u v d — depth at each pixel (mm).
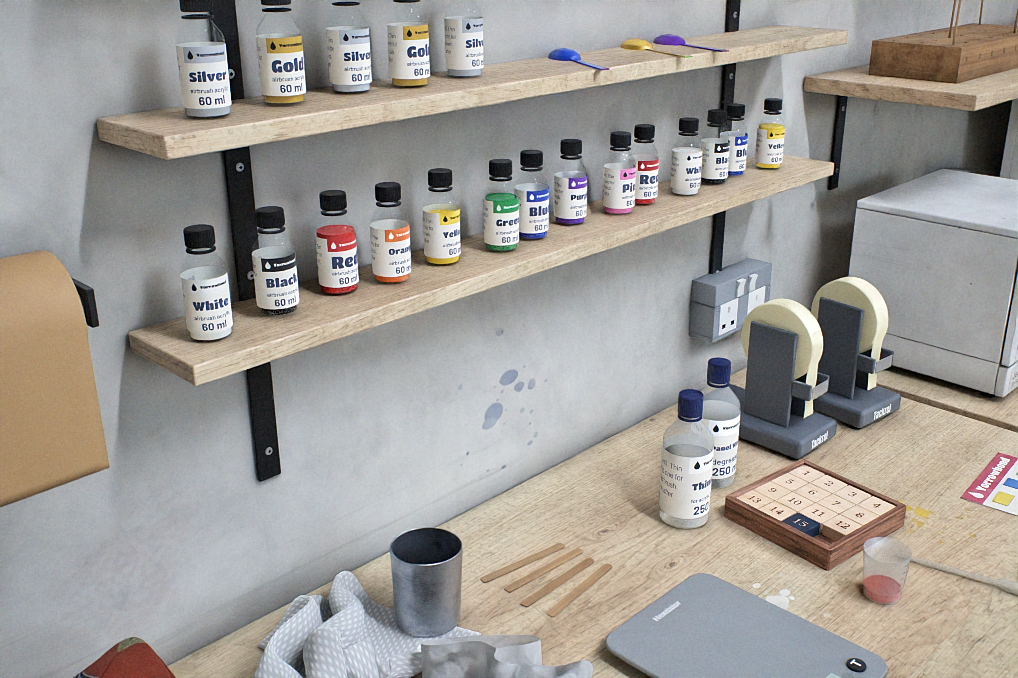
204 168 910
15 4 768
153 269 900
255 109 861
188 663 1014
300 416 1056
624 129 1307
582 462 1382
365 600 1097
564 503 1286
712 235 1507
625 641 1014
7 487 728
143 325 907
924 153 1956
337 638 946
